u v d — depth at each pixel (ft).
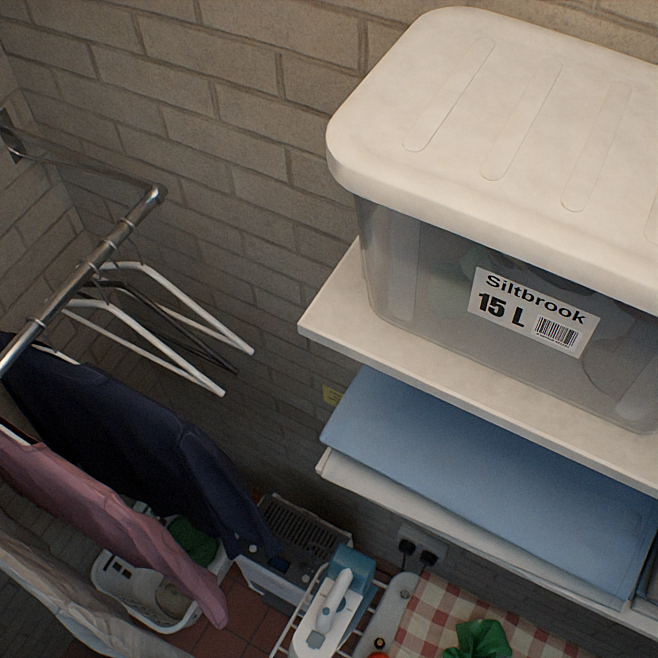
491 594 6.474
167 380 6.350
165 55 2.807
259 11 2.365
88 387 3.246
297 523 6.057
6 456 3.357
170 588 7.146
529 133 1.591
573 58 1.767
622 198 1.468
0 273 4.073
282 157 2.960
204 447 3.287
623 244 1.393
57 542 5.941
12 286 4.217
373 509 6.202
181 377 6.061
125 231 3.238
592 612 5.463
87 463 4.584
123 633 3.122
